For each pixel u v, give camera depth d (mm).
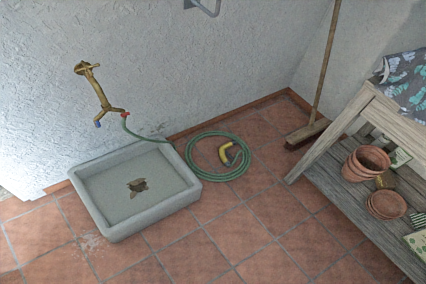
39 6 720
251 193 1545
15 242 1295
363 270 1370
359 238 1460
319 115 1849
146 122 1393
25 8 706
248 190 1554
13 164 1134
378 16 1260
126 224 1229
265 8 1187
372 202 1291
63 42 836
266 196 1544
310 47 1644
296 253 1389
